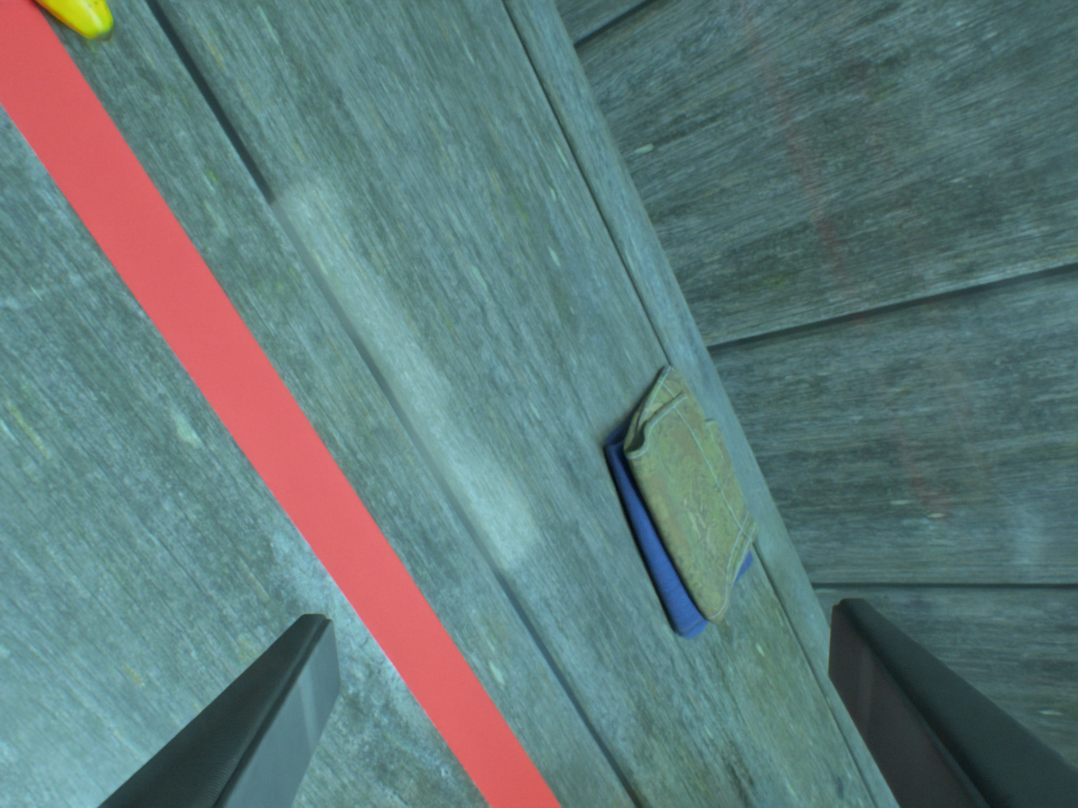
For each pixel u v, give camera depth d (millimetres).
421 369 395
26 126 273
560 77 531
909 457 588
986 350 516
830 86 478
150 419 290
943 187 476
